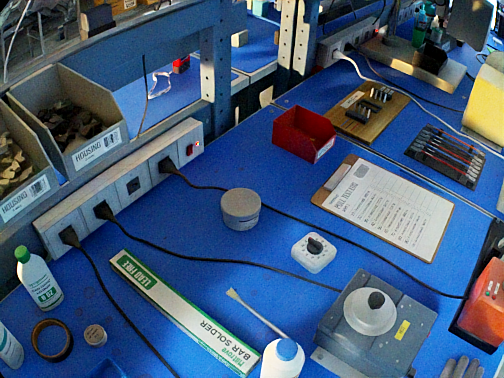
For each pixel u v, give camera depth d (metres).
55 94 0.595
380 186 0.975
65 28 3.566
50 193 0.464
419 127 1.181
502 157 1.073
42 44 3.091
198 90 1.184
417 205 0.934
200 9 0.778
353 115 1.149
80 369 0.610
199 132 0.961
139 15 4.090
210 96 1.004
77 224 0.762
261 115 1.172
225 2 0.847
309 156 1.018
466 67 1.468
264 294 0.752
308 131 1.112
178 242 0.830
